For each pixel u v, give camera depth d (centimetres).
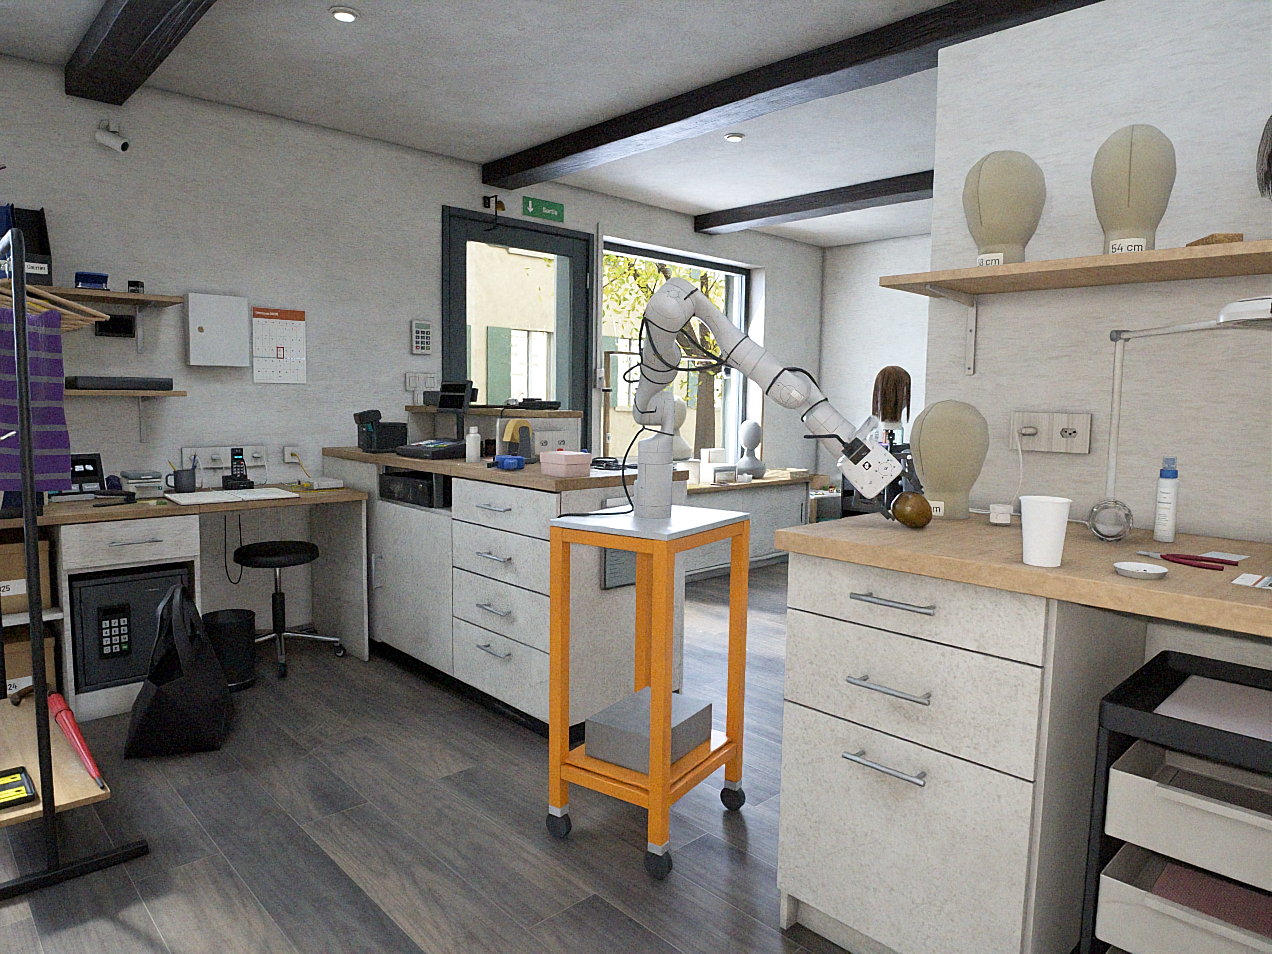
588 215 490.7
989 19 239.0
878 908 157.7
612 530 195.2
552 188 470.7
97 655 282.5
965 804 143.9
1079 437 181.3
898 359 620.4
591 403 502.3
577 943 171.7
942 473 180.4
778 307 627.3
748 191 485.3
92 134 314.3
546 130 378.3
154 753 254.2
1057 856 144.2
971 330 198.5
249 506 310.0
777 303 626.0
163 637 274.9
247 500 310.0
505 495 275.6
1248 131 156.6
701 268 588.4
